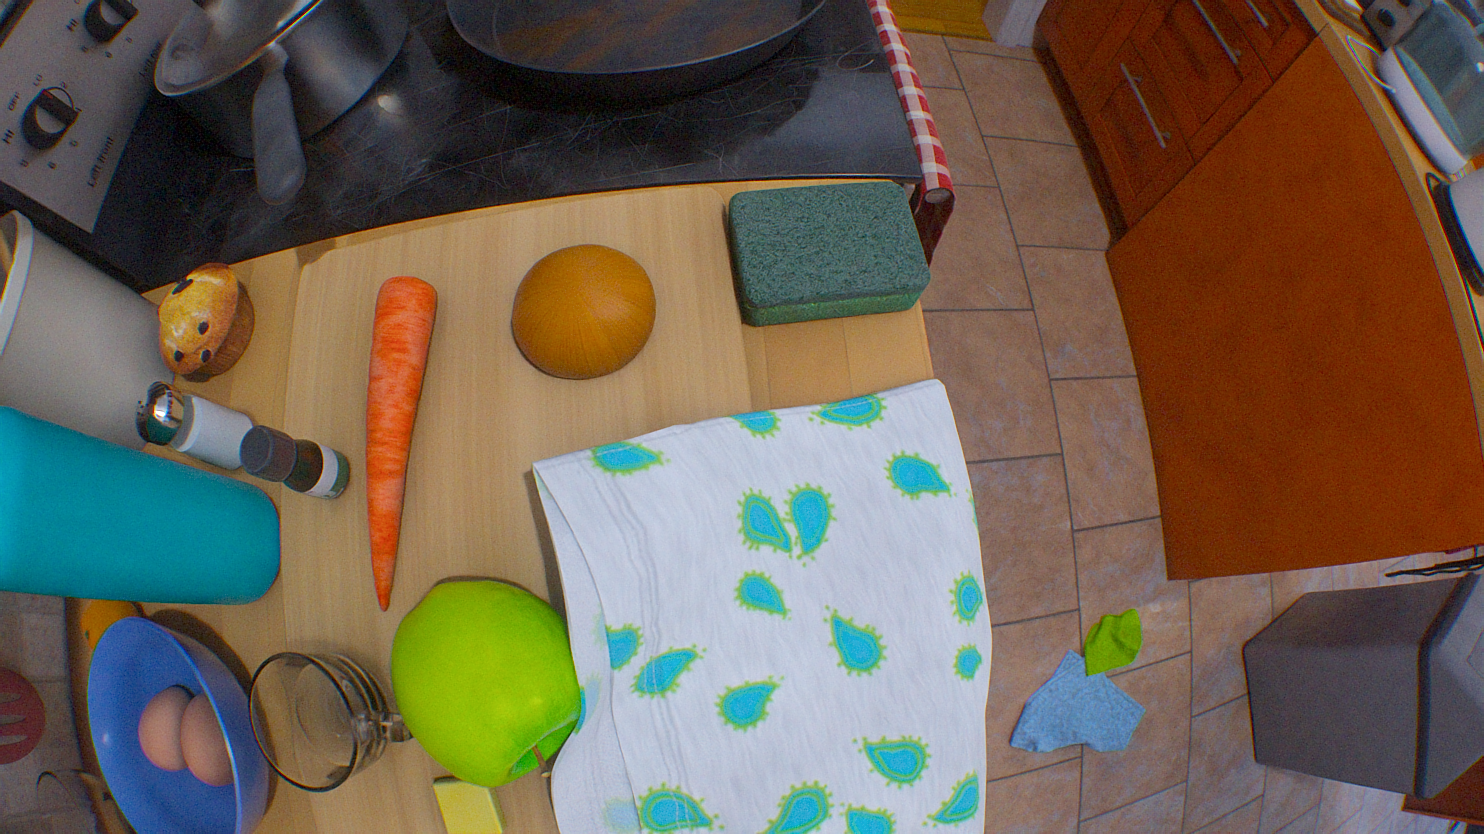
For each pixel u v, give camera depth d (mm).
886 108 366
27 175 202
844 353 323
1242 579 1163
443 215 347
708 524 255
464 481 293
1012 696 1132
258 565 275
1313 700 848
